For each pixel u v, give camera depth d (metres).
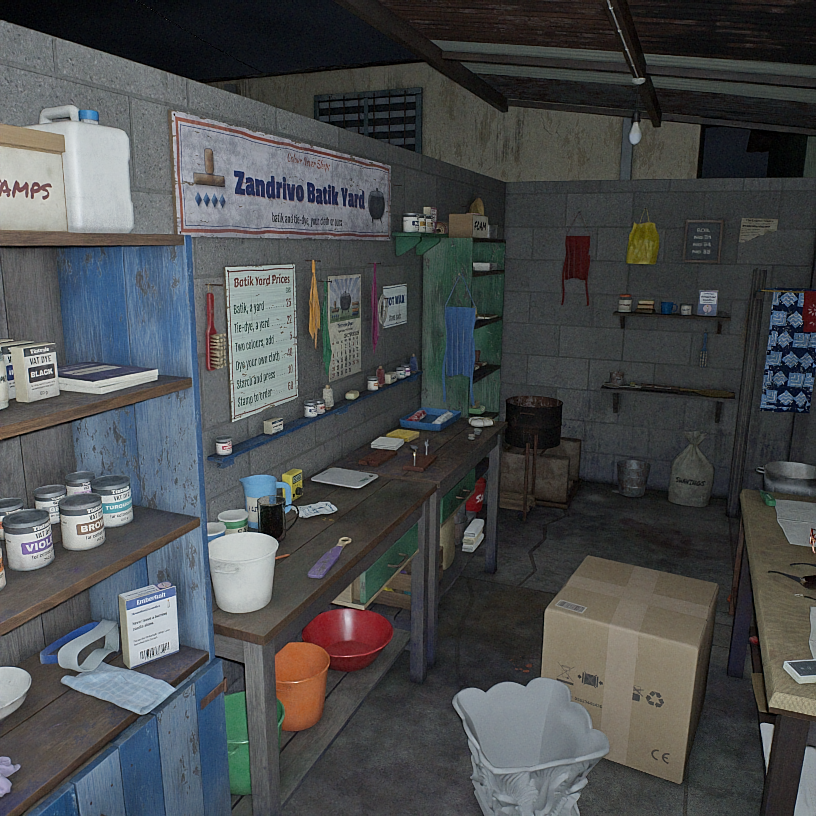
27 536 1.310
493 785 2.044
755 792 2.304
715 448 5.001
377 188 3.168
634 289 4.995
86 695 1.503
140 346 1.571
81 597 1.774
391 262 3.416
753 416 4.864
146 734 1.462
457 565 3.512
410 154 3.508
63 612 1.724
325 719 2.356
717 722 2.655
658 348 5.013
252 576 1.751
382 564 2.394
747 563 2.826
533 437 4.930
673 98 4.266
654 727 2.343
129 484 1.554
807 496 2.765
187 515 1.608
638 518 4.677
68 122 1.311
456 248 3.689
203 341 2.164
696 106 4.416
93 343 1.622
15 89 1.495
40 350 1.288
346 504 2.531
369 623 2.830
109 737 1.392
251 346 2.388
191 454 1.577
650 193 4.830
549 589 3.698
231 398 2.310
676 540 4.327
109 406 1.318
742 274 4.715
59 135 1.232
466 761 2.449
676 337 4.953
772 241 4.608
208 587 1.653
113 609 1.775
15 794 1.223
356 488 2.677
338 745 2.523
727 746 2.524
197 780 1.641
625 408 5.184
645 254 4.815
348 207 2.930
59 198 1.249
